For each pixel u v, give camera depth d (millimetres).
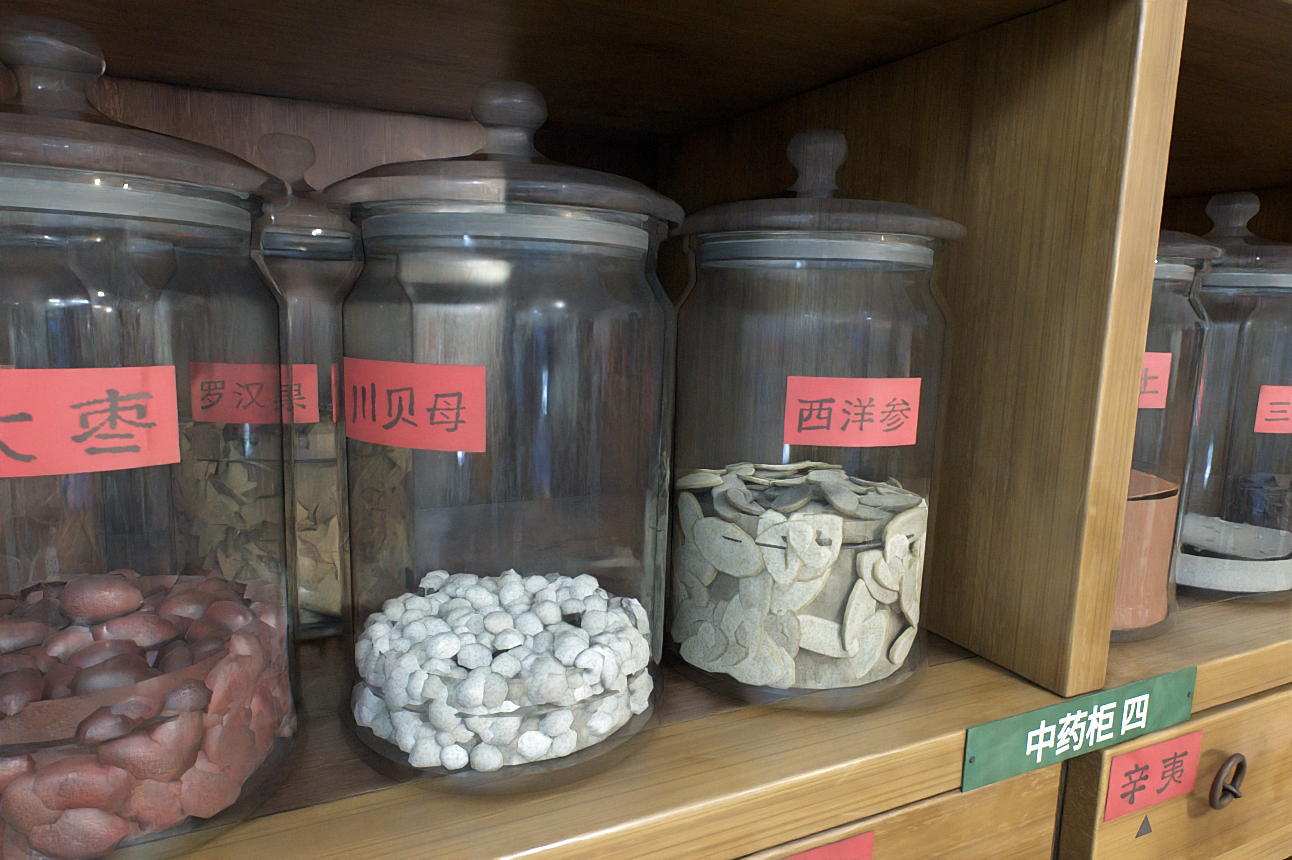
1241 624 437
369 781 273
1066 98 333
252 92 530
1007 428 366
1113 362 326
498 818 256
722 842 273
